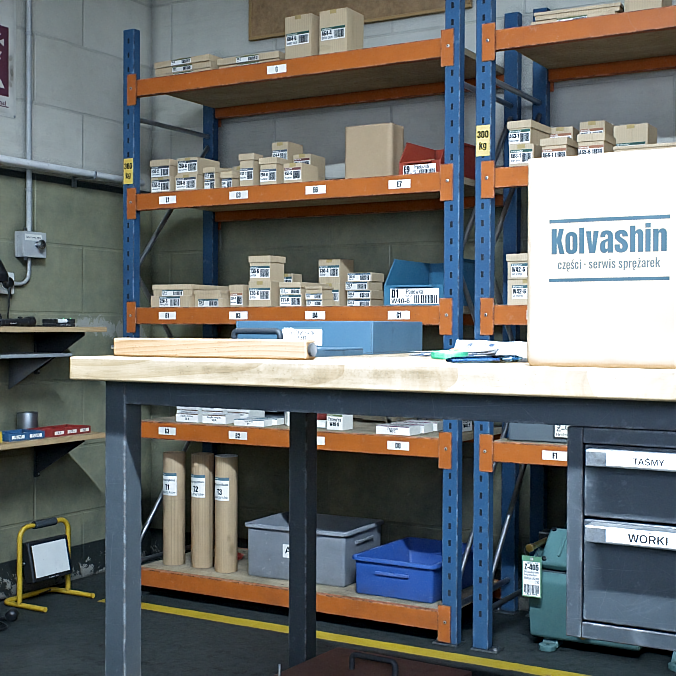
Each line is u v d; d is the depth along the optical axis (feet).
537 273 5.001
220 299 12.704
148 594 13.191
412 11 13.089
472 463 12.812
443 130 12.954
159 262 15.075
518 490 11.706
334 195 11.727
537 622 11.057
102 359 6.204
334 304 12.923
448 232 11.069
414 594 11.554
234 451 14.485
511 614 12.331
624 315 4.812
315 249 13.839
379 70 12.232
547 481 12.364
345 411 5.598
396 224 13.272
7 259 12.948
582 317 4.904
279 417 13.485
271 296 12.355
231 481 12.870
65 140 13.728
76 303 13.922
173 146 14.936
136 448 6.407
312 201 13.184
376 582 11.784
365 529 12.511
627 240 4.800
